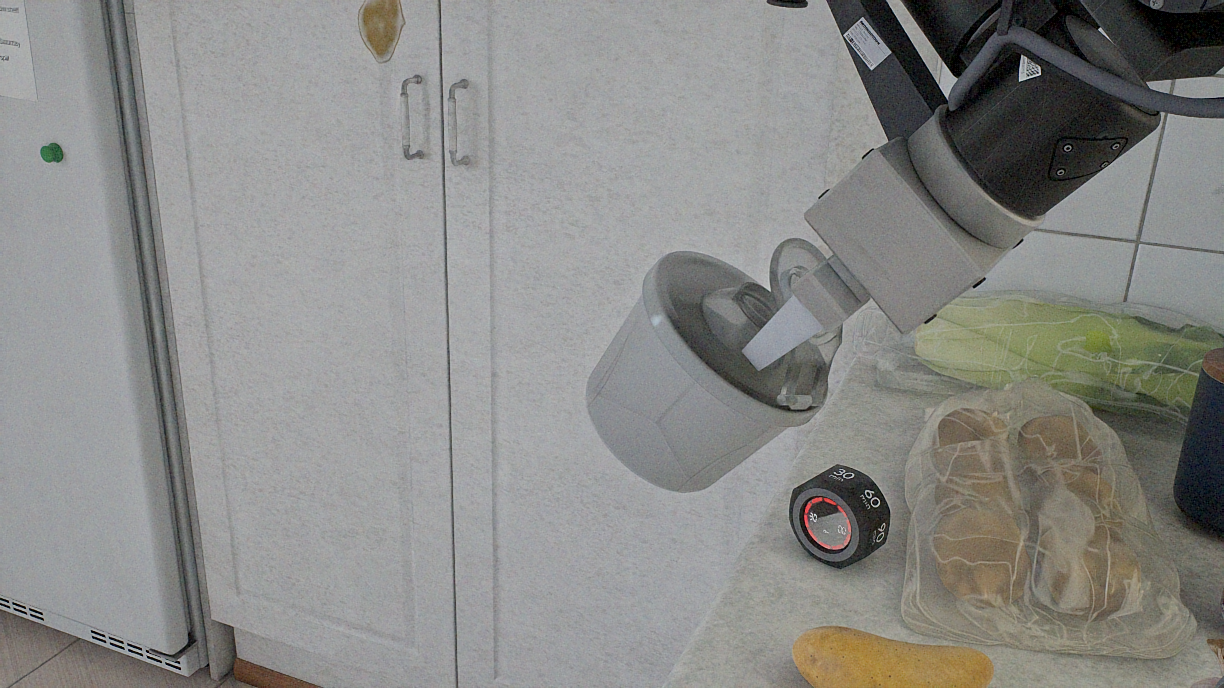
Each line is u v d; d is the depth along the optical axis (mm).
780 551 763
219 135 1508
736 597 708
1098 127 366
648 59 1222
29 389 1776
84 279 1635
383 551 1649
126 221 1603
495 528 1548
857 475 738
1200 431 784
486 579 1583
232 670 1988
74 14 1470
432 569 1620
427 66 1339
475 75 1316
